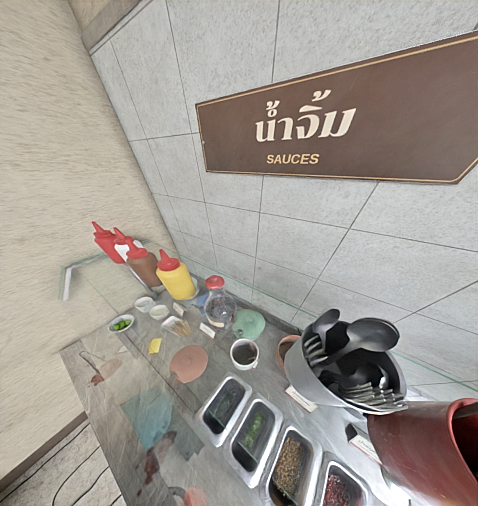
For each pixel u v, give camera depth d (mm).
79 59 368
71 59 360
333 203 280
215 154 346
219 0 204
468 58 141
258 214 389
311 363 155
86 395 512
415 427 147
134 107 395
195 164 401
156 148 444
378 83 175
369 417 203
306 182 283
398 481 160
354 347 189
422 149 186
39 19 313
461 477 110
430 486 129
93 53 362
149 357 613
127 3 260
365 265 319
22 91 333
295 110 227
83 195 480
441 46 144
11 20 294
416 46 150
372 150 210
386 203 239
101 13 293
